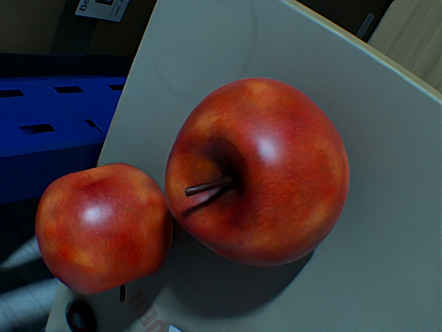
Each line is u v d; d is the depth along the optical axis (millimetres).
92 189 231
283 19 217
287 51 219
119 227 227
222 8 238
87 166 319
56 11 451
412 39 355
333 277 220
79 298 353
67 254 223
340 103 207
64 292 366
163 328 298
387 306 204
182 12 254
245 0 229
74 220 223
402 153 192
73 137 302
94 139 311
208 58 247
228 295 261
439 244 186
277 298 241
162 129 274
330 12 842
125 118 292
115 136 300
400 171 194
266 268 243
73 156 303
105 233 225
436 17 339
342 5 854
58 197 230
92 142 309
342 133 208
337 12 859
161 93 271
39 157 282
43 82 344
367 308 211
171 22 259
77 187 231
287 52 219
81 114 329
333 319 222
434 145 183
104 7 484
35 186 295
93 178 235
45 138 288
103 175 238
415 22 351
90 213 225
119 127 297
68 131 305
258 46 228
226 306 263
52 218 226
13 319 706
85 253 223
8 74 1080
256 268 247
